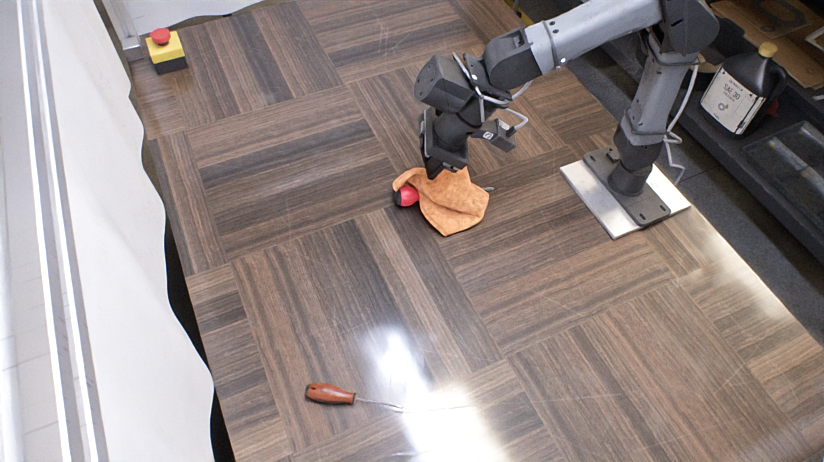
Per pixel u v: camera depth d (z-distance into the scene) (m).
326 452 0.811
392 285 0.972
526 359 0.901
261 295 0.954
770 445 0.832
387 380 0.875
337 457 0.808
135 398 0.540
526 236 1.038
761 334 0.936
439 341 0.915
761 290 0.985
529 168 1.133
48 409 0.204
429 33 1.375
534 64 0.803
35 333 0.221
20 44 0.323
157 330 0.655
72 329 0.249
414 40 1.358
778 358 0.912
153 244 0.933
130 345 0.574
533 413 0.852
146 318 0.626
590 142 1.179
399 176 1.053
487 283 0.979
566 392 0.872
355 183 1.099
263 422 0.833
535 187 1.105
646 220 1.040
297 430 0.828
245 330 0.916
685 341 0.926
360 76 1.278
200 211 1.050
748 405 0.866
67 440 0.200
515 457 0.814
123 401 0.478
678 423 0.848
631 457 0.818
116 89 1.040
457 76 0.820
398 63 1.307
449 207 1.041
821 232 1.609
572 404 0.861
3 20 0.336
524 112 1.225
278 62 1.298
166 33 1.225
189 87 1.243
